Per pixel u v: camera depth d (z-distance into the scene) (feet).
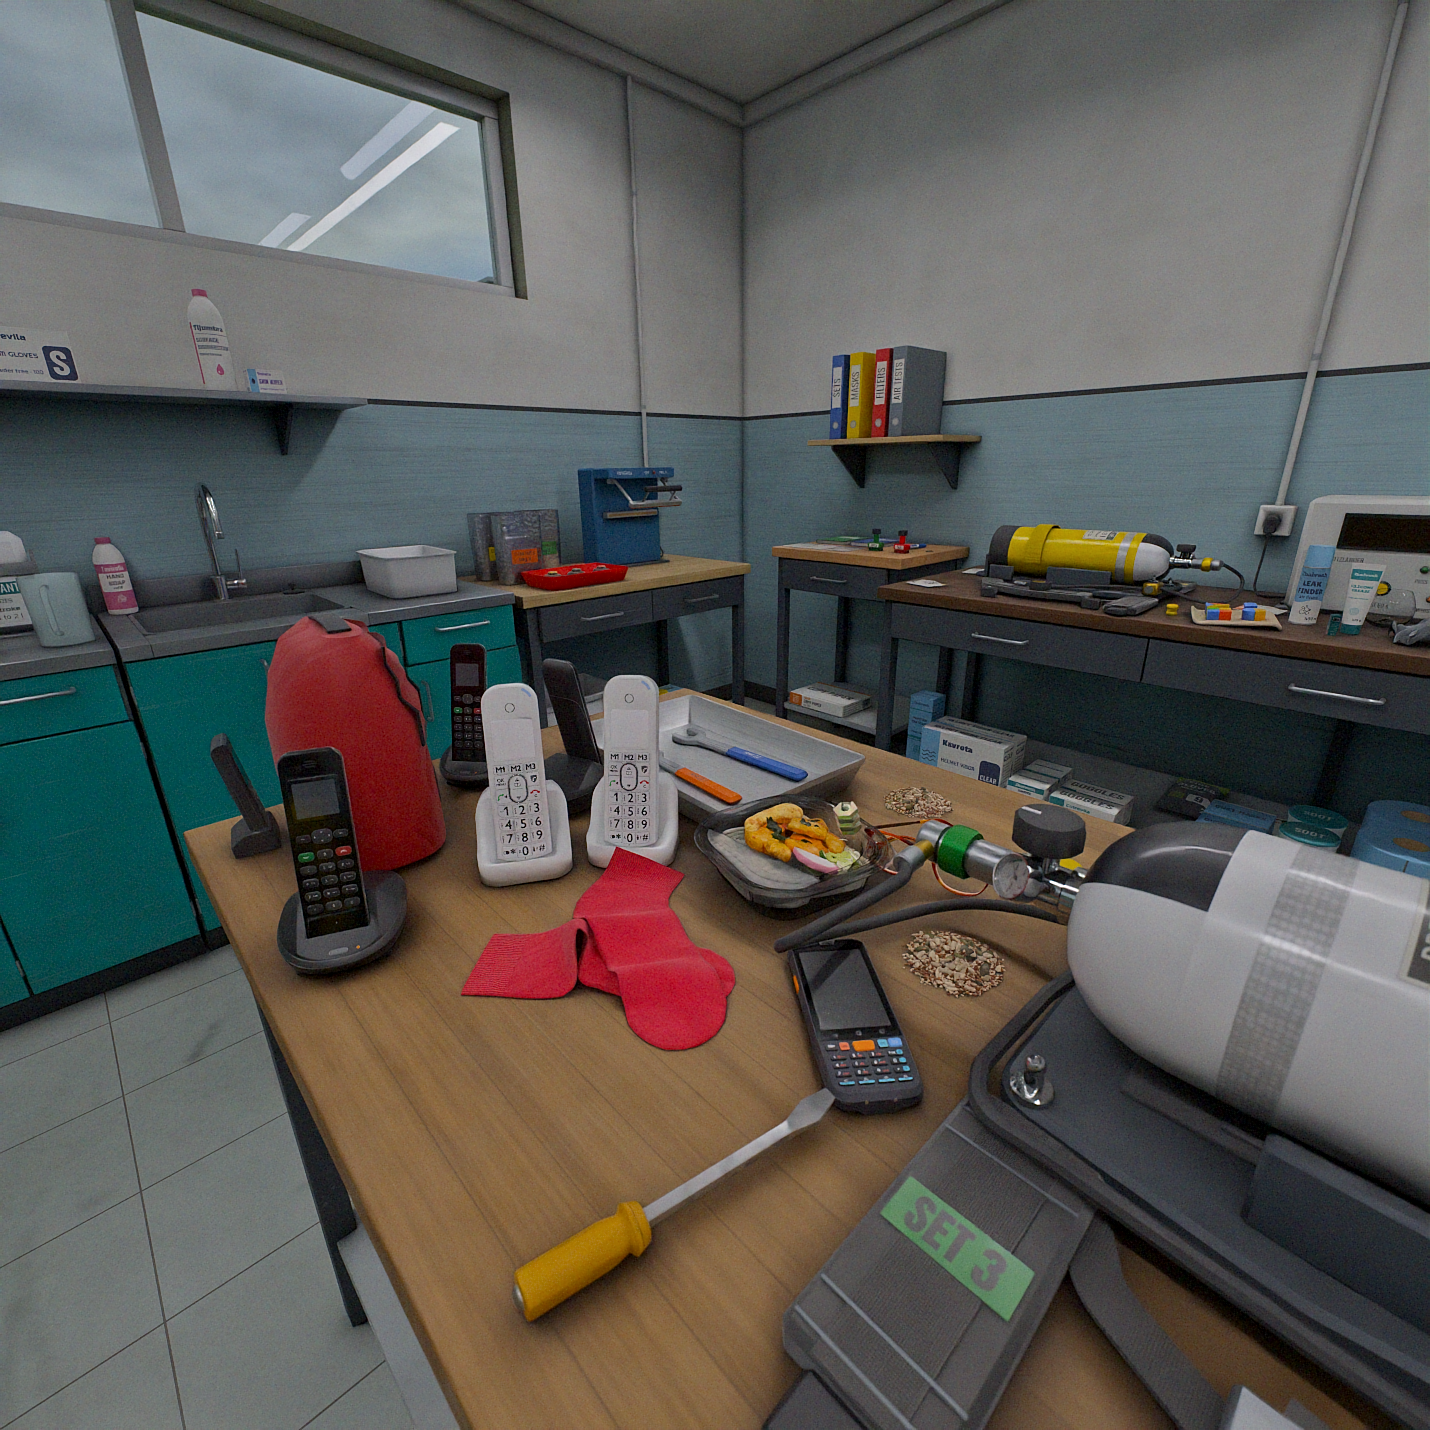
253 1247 4.038
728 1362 1.096
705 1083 1.591
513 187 8.597
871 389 9.271
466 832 2.706
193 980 6.170
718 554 12.257
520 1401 1.053
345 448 7.918
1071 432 8.327
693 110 9.917
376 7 7.179
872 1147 1.437
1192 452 7.527
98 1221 4.191
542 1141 1.460
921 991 1.859
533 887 2.345
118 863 5.711
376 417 8.060
